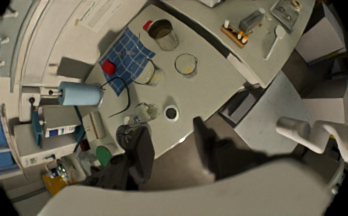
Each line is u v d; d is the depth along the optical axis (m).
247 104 0.968
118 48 0.573
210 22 0.442
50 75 0.409
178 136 0.487
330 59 0.522
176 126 0.489
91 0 0.304
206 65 0.453
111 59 0.586
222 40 0.432
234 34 0.408
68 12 0.246
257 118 0.478
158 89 0.509
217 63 0.441
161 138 0.507
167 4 0.509
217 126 1.282
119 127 0.440
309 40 0.566
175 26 0.487
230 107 1.107
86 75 0.652
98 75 0.616
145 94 0.526
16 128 0.240
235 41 0.404
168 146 0.499
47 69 0.370
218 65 0.440
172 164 1.430
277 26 0.331
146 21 0.529
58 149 0.494
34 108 0.374
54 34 0.265
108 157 0.497
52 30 0.243
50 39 0.263
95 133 0.560
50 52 0.306
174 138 0.491
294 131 0.288
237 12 0.401
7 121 0.182
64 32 0.325
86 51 0.519
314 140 0.160
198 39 0.460
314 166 0.482
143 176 0.069
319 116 0.522
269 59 0.373
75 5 0.246
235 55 0.436
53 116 0.459
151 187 1.524
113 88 0.577
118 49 0.573
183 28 0.476
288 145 0.411
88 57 0.562
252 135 0.484
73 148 0.655
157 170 1.489
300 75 0.921
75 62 0.509
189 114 0.474
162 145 0.506
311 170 0.494
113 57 0.582
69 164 0.792
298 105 0.395
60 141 0.532
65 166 0.627
